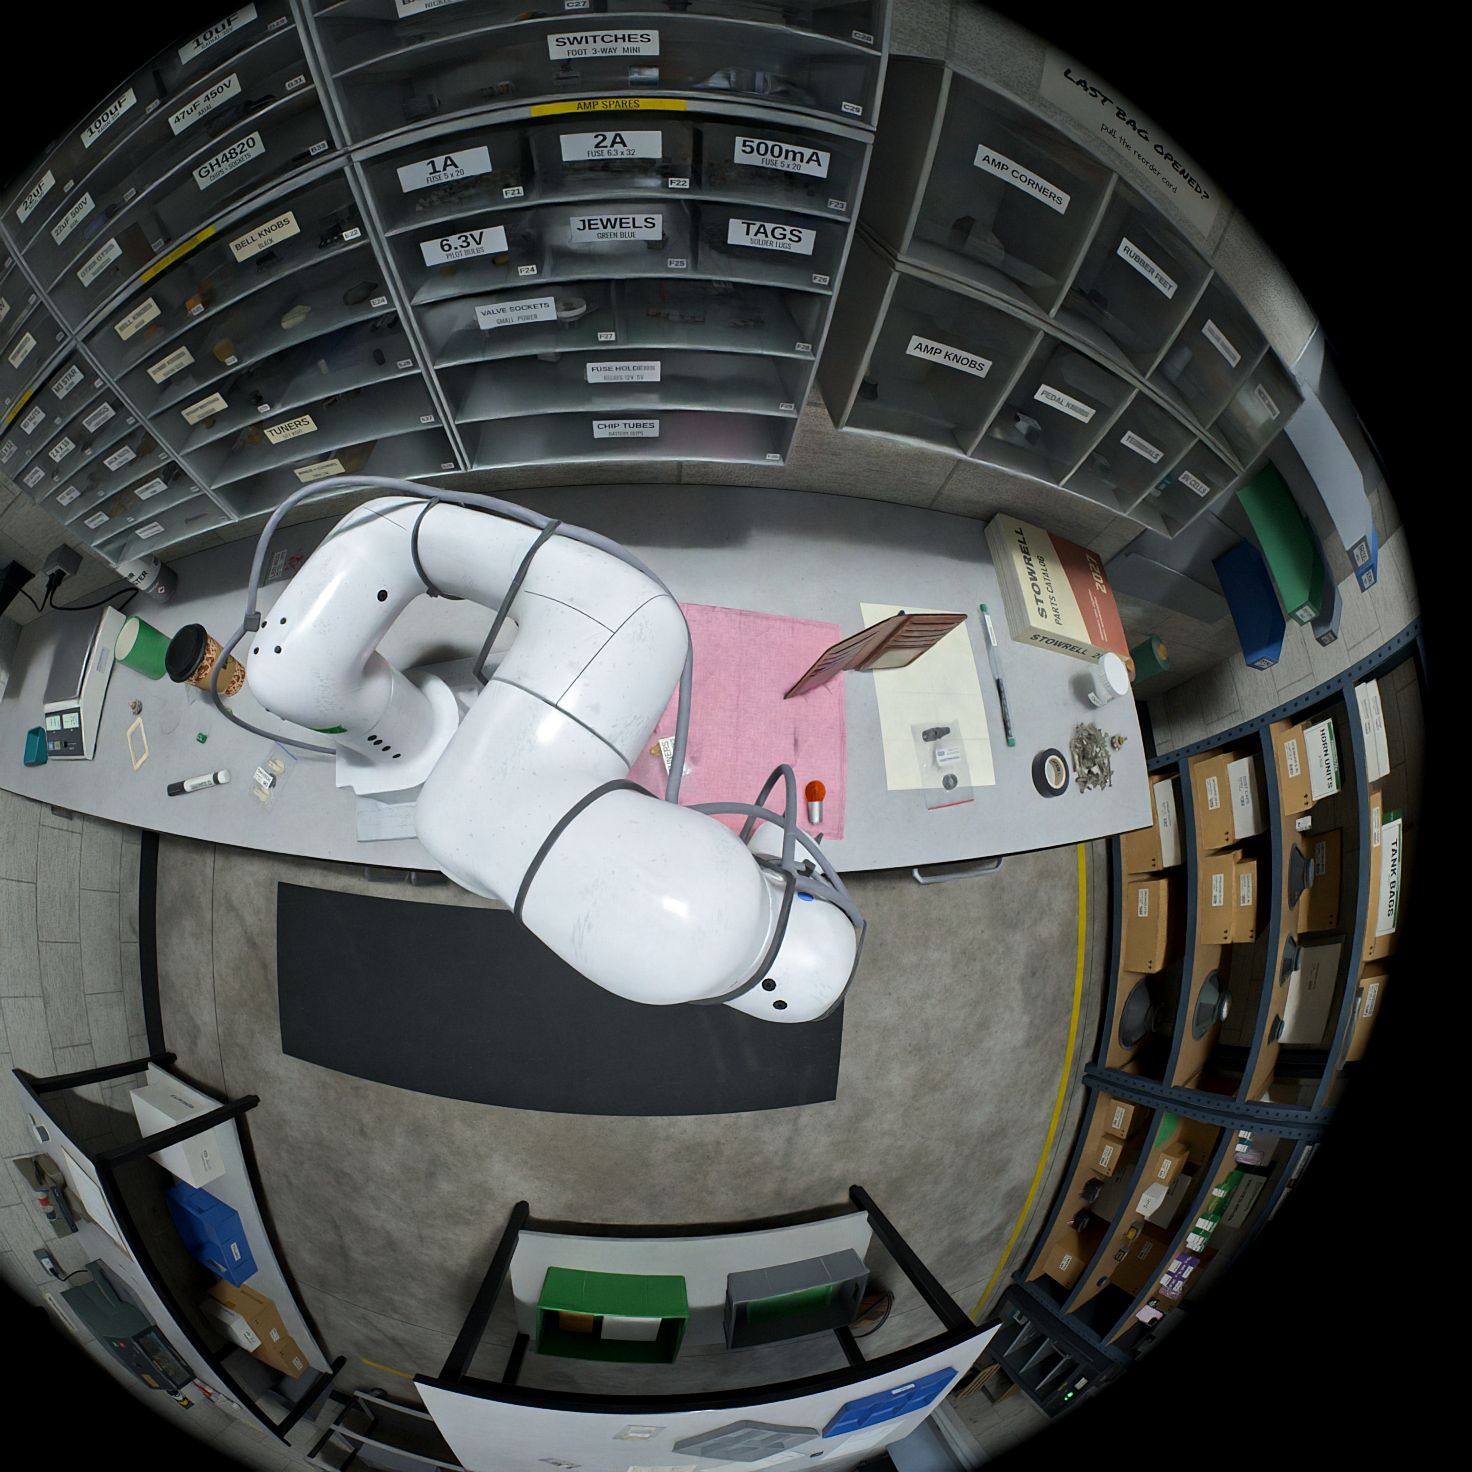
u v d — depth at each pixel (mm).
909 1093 1094
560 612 216
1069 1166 843
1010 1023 1113
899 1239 671
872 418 378
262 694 269
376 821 516
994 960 1186
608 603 214
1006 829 483
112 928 1098
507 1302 912
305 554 643
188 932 1330
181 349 211
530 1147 1128
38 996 646
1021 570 523
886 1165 1021
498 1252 789
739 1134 1112
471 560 256
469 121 112
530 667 209
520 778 188
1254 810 525
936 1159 998
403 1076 1196
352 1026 1241
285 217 143
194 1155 805
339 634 282
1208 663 848
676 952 149
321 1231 985
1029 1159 913
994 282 190
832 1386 223
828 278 218
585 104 108
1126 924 1036
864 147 110
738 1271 815
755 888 164
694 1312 763
